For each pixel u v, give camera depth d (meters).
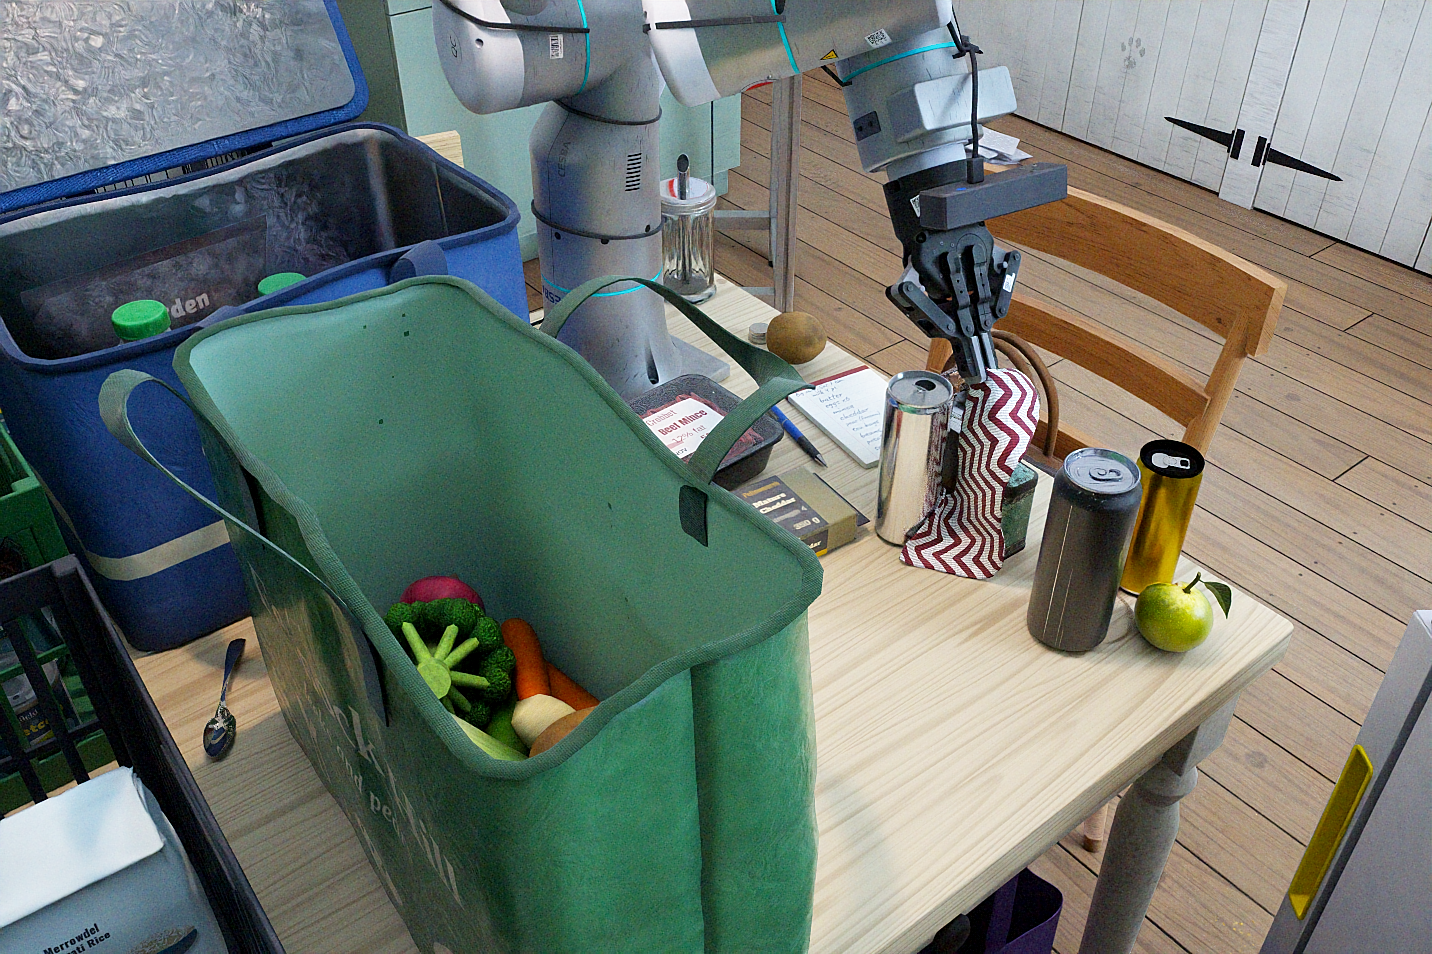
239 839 0.896
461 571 1.028
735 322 1.467
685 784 0.602
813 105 4.014
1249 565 2.262
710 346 1.425
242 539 0.794
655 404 1.269
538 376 0.799
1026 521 1.125
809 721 0.650
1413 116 2.987
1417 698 0.929
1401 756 0.948
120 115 1.092
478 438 0.943
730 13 0.882
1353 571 2.249
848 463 1.249
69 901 0.633
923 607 1.085
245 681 1.017
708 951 0.688
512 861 0.559
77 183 1.076
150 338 0.906
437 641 0.936
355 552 0.954
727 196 3.481
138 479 0.951
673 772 0.592
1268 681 2.038
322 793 0.928
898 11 0.878
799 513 1.134
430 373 0.913
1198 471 1.016
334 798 0.917
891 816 0.912
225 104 1.139
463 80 1.096
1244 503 2.404
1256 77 3.254
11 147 1.047
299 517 0.638
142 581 0.994
